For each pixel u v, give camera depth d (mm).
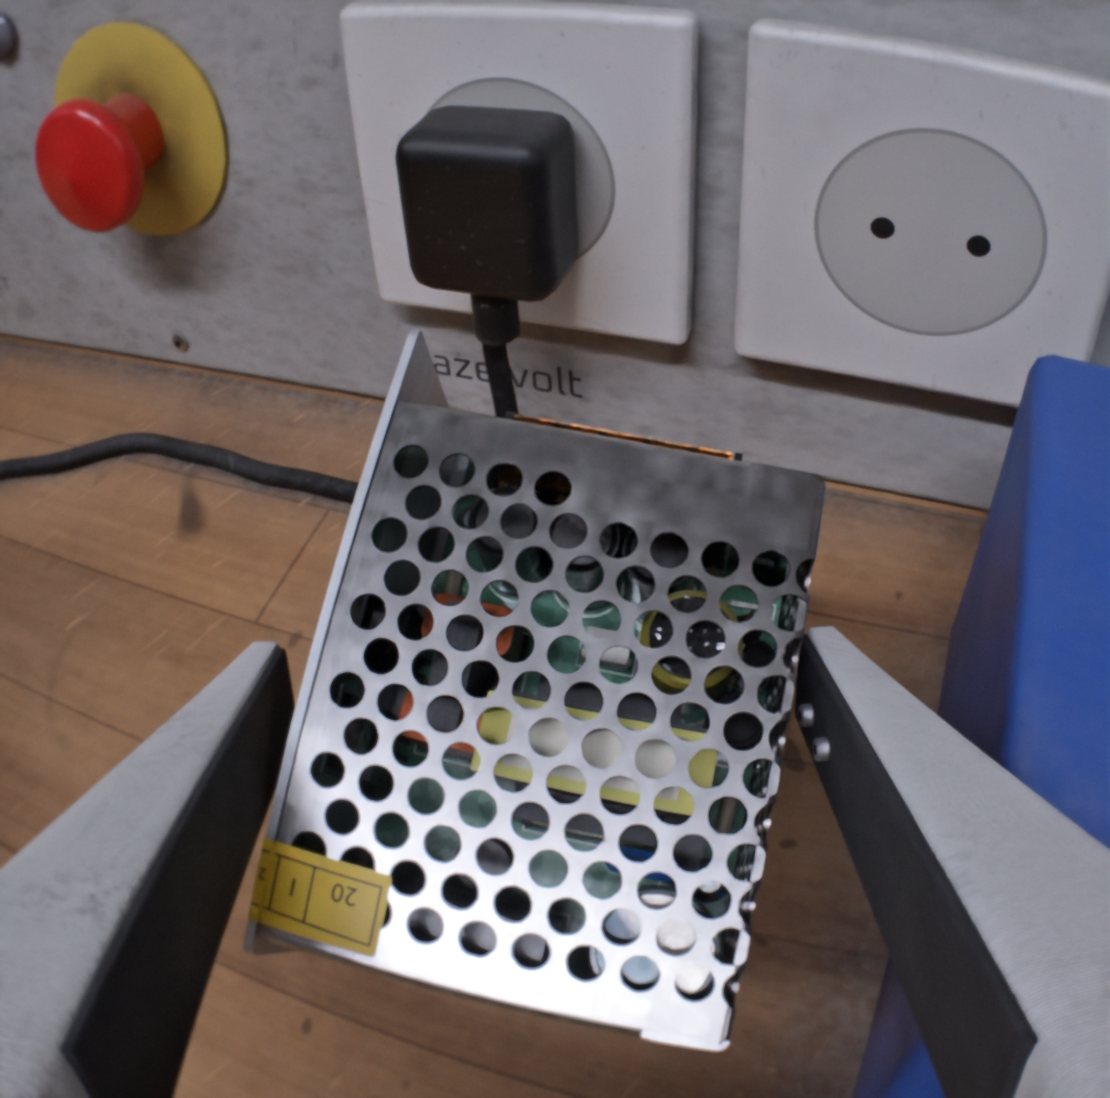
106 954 66
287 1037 166
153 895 76
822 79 193
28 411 303
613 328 250
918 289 220
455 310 260
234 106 242
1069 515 150
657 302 242
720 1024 104
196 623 240
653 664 120
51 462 277
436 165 202
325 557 258
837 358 239
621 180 222
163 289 295
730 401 268
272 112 241
